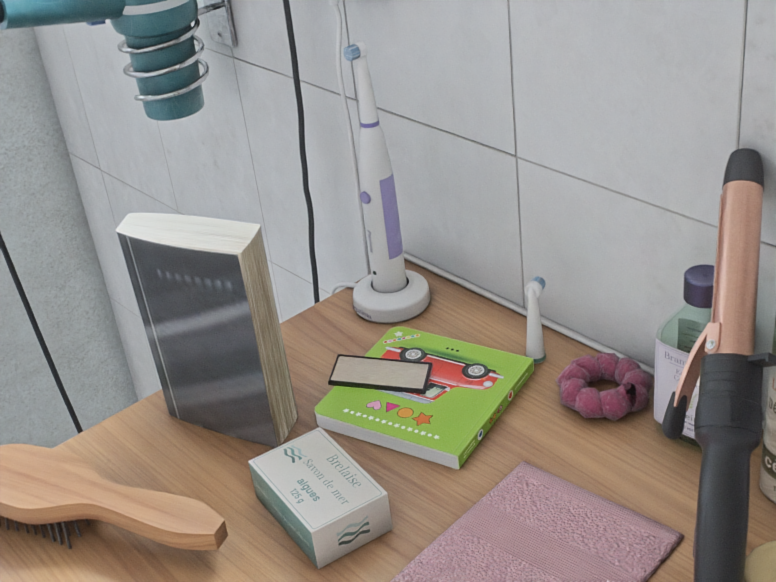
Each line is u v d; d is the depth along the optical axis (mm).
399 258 996
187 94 1136
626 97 804
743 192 717
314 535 748
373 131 934
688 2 730
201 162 1346
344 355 927
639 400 853
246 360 837
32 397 1757
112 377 1845
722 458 660
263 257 822
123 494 792
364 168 949
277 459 811
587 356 892
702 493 660
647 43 769
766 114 722
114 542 807
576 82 834
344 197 1141
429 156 1006
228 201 1337
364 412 881
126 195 1560
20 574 790
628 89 799
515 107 895
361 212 1071
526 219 943
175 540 761
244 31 1149
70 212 1691
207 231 815
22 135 1599
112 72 1426
